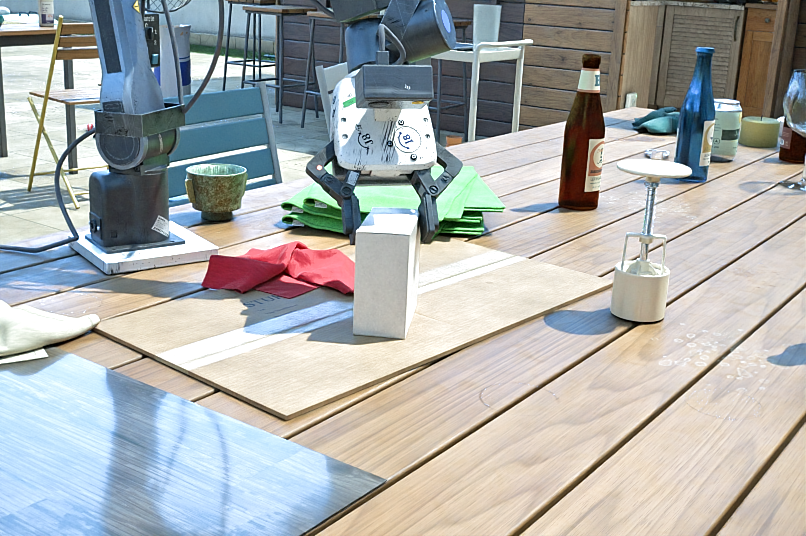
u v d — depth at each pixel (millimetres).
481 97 6625
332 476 696
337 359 891
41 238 1233
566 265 1220
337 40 7219
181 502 654
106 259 1108
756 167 1906
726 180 1771
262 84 2092
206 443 734
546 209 1497
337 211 1319
